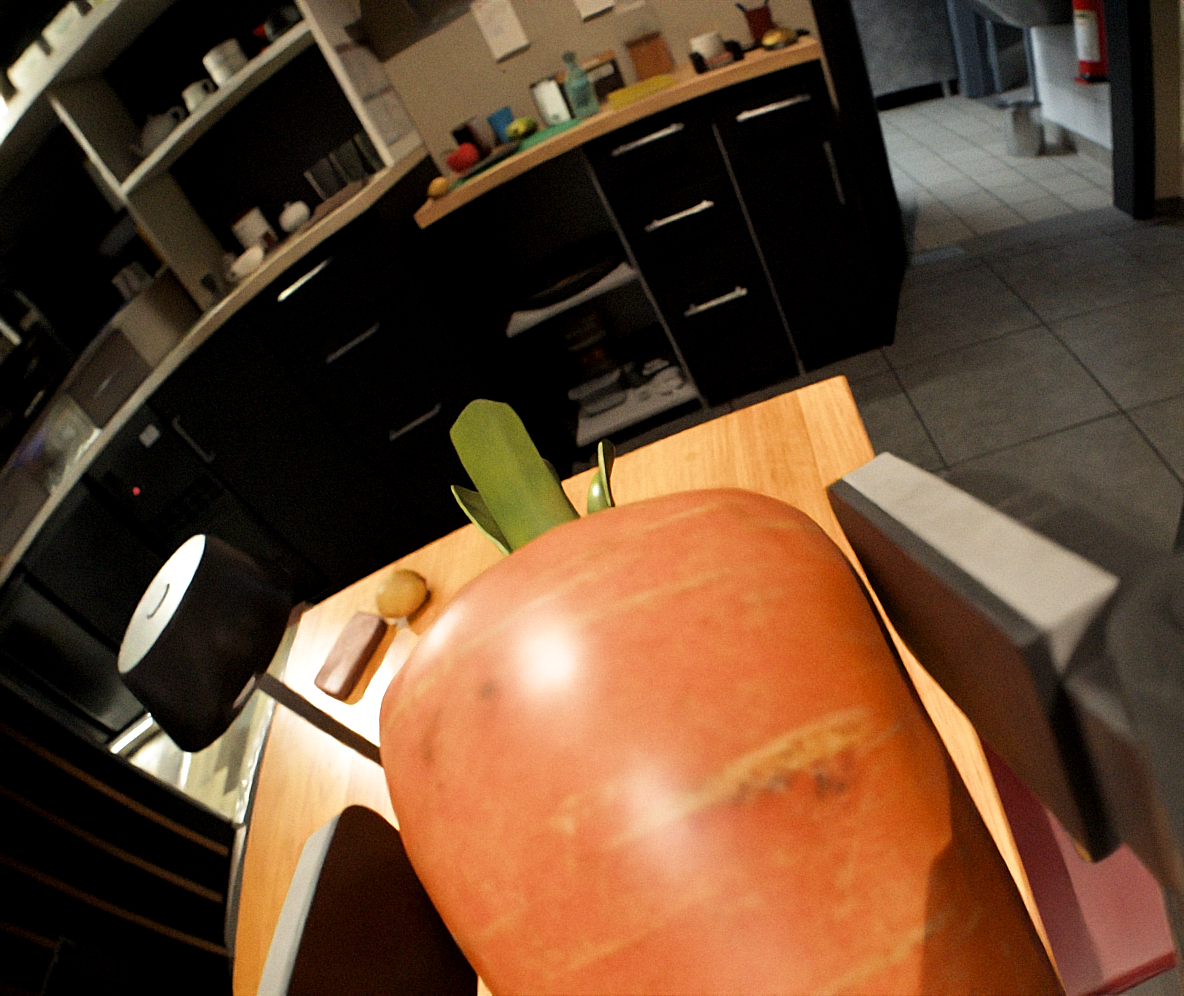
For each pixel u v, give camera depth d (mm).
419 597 571
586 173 1546
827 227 1543
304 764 520
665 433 1908
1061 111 2468
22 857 673
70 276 928
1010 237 2153
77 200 790
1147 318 1763
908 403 1741
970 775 393
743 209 1460
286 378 1239
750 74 1157
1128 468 1475
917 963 51
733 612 54
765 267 1607
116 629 1485
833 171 1387
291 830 483
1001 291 1961
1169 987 932
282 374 1226
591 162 1235
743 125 1272
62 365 884
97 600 1366
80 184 765
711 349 1742
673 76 1263
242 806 1398
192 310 1137
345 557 1727
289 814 493
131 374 976
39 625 1276
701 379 1809
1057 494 1474
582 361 1955
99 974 404
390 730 53
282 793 509
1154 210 2082
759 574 57
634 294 1904
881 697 61
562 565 53
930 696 425
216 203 1093
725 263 1550
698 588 54
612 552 54
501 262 1591
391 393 1406
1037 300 1899
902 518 51
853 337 1834
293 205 1183
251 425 1280
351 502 1596
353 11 892
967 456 1591
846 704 57
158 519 1400
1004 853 365
